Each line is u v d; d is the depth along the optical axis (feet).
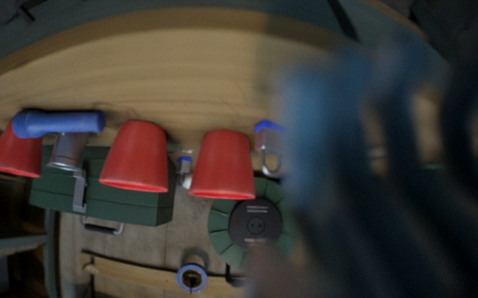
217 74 0.454
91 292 1.892
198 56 0.385
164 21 0.308
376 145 0.724
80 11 0.352
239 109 0.638
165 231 2.111
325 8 0.389
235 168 0.758
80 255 1.919
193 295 2.004
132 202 1.120
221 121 0.746
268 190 1.493
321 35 0.324
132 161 0.680
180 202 2.173
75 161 0.734
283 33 0.315
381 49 0.376
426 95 0.333
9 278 1.687
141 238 2.080
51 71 0.350
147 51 0.358
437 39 0.928
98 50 0.325
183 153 1.266
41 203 1.008
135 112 0.678
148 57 0.380
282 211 1.465
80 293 1.885
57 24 0.343
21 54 0.292
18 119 0.472
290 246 1.418
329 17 0.379
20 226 2.173
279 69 0.407
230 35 0.316
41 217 2.250
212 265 2.077
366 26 0.394
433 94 0.341
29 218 2.222
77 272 1.935
